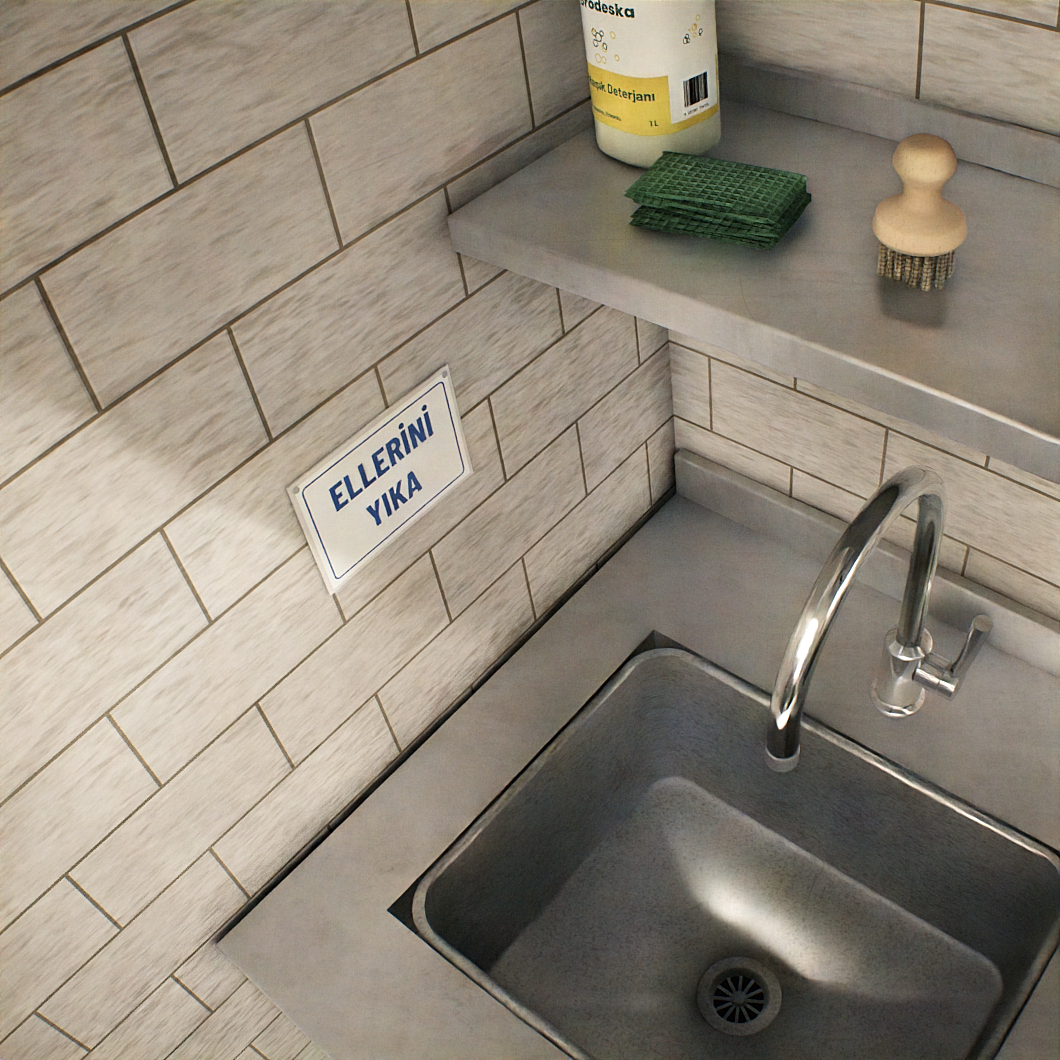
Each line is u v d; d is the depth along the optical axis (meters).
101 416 0.612
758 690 1.018
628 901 1.125
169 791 0.783
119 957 0.807
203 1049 0.950
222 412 0.685
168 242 0.599
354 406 0.779
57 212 0.535
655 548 1.160
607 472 1.099
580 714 1.020
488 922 1.038
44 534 0.611
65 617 0.647
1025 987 0.772
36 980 0.740
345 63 0.641
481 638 1.041
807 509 1.091
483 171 0.780
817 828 1.087
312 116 0.640
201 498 0.700
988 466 0.902
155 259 0.597
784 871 1.126
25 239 0.527
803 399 1.010
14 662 0.627
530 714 1.027
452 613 0.985
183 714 0.764
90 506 0.631
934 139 0.569
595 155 0.781
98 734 0.705
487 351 0.872
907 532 1.024
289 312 0.694
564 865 1.126
